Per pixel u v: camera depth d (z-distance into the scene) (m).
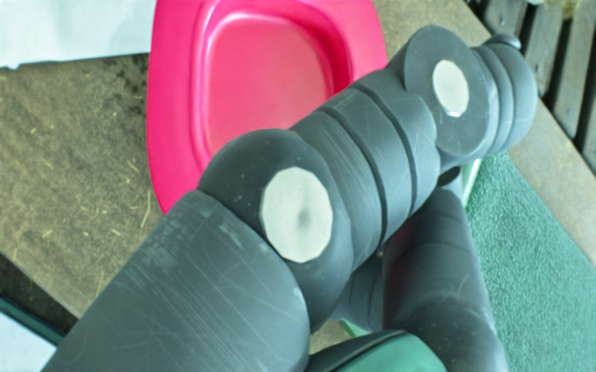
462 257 0.096
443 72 0.096
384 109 0.090
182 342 0.062
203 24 0.232
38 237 0.275
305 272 0.075
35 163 0.279
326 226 0.077
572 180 0.464
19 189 0.273
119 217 0.296
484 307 0.086
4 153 0.272
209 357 0.062
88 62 0.296
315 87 0.272
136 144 0.304
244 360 0.064
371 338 0.078
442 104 0.094
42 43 0.281
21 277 0.976
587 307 0.426
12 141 0.274
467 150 0.095
